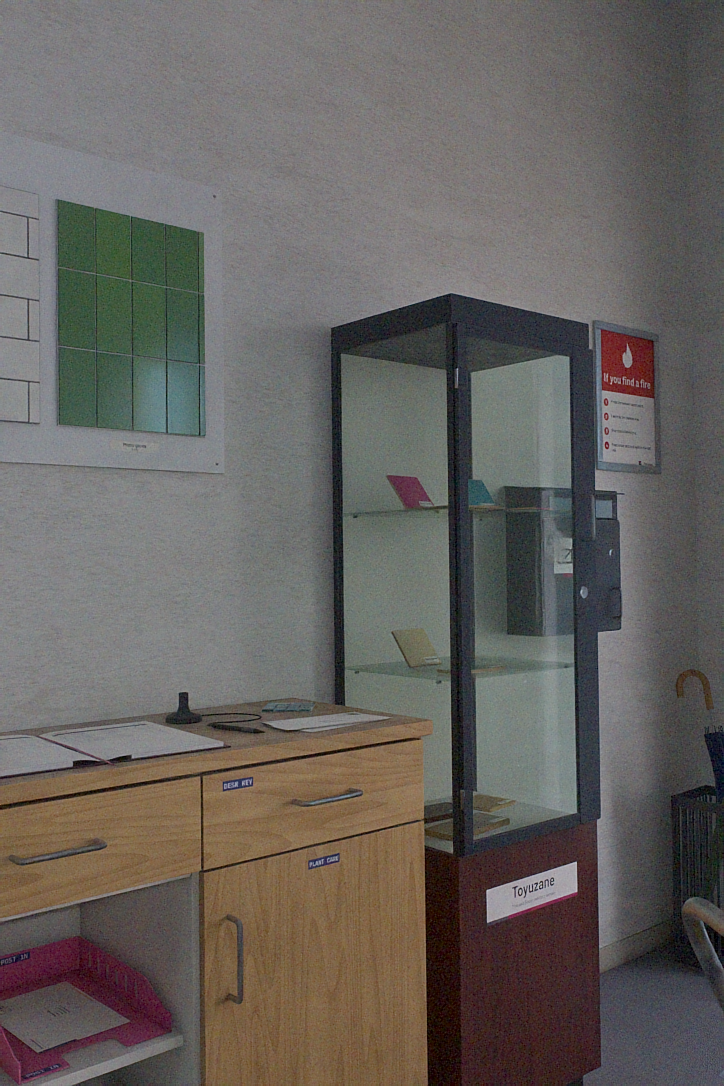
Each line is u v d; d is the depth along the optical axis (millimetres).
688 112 3458
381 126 2555
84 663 2012
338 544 2392
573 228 3042
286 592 2332
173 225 2139
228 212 2255
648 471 3237
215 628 2207
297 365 2368
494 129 2827
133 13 2116
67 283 1981
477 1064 2104
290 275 2361
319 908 1792
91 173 2028
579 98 3076
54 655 1973
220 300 2215
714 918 1034
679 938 3096
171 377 2123
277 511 2321
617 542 2921
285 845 1748
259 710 2122
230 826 1678
